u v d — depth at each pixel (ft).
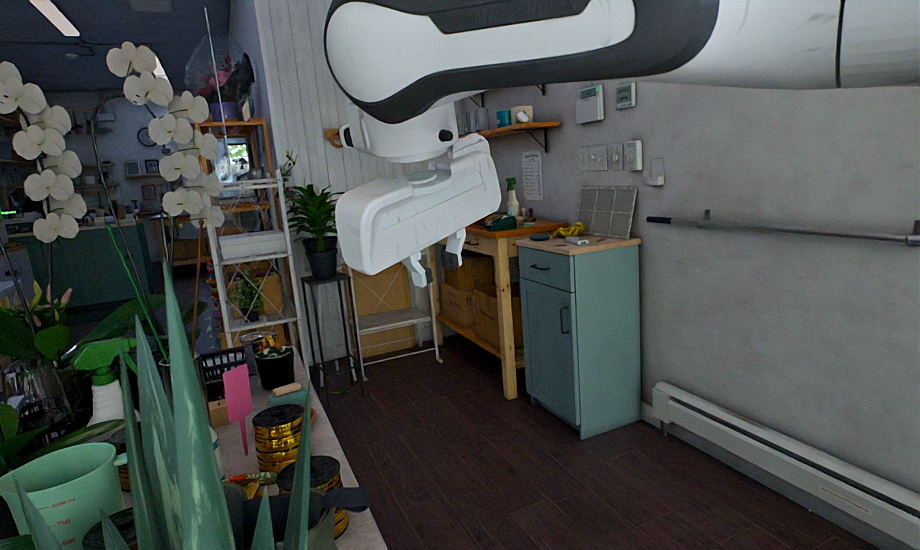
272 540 1.100
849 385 5.296
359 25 1.095
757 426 6.212
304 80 10.840
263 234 9.676
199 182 4.173
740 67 0.915
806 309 5.582
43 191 3.720
